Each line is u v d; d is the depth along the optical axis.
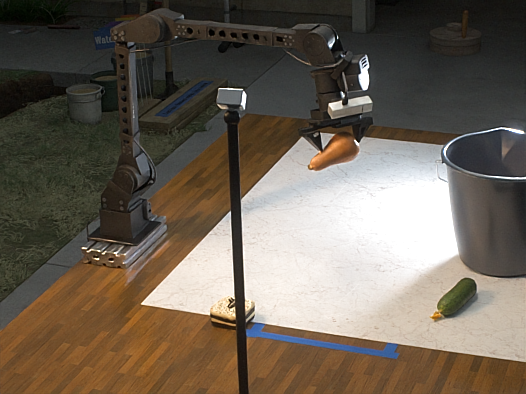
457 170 2.707
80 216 5.264
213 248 2.998
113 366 2.493
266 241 3.027
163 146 6.060
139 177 2.903
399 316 2.653
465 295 2.660
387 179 3.374
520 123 6.198
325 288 2.786
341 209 3.194
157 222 3.042
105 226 2.972
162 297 2.767
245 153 3.592
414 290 2.763
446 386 2.384
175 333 2.616
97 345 2.575
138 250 2.965
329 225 3.104
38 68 7.344
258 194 3.302
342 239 3.025
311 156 3.551
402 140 3.656
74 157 5.913
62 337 2.609
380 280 2.814
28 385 2.429
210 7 8.151
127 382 2.434
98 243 2.951
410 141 3.647
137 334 2.615
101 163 5.859
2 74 7.313
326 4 7.851
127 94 2.832
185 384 2.423
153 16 2.705
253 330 2.618
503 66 7.114
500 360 2.467
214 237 3.057
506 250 2.751
